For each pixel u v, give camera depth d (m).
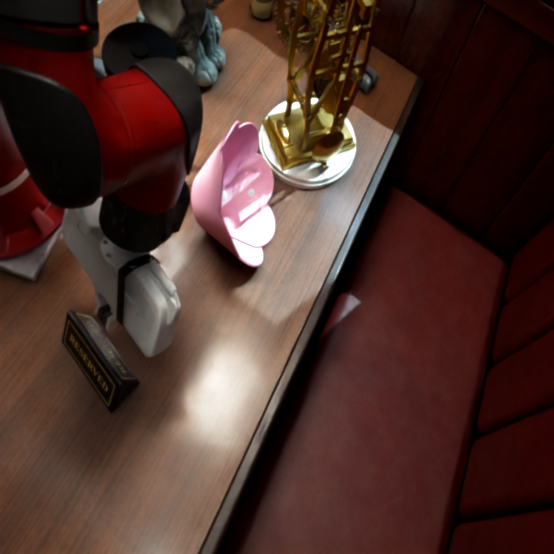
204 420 0.691
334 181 0.939
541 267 1.129
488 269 1.318
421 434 1.063
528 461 0.830
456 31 1.042
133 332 0.580
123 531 0.608
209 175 0.729
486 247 1.360
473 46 1.043
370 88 1.067
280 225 0.871
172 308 0.553
